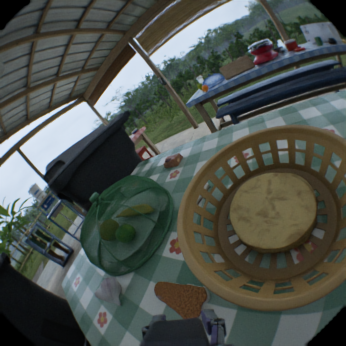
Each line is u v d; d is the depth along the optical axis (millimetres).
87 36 1546
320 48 521
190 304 160
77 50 1718
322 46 517
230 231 231
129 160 1158
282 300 65
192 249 175
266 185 212
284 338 57
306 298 52
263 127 381
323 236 117
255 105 1372
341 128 177
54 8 599
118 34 2011
